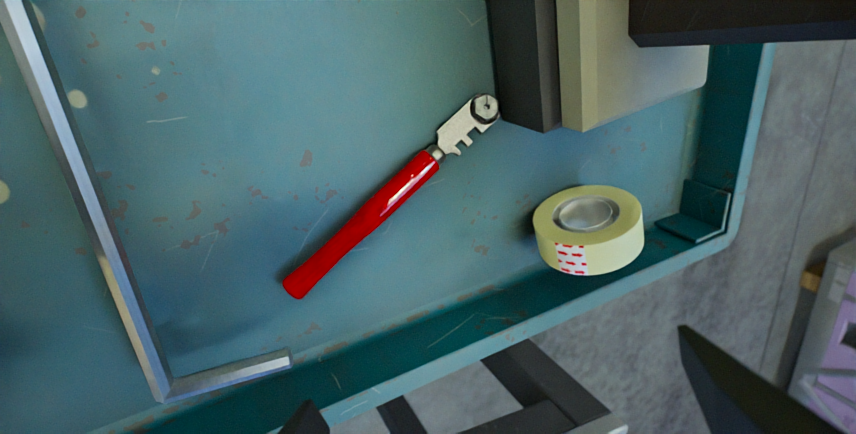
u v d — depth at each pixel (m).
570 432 0.352
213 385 0.178
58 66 0.157
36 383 0.185
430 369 0.232
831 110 2.065
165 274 0.194
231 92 0.183
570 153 0.277
